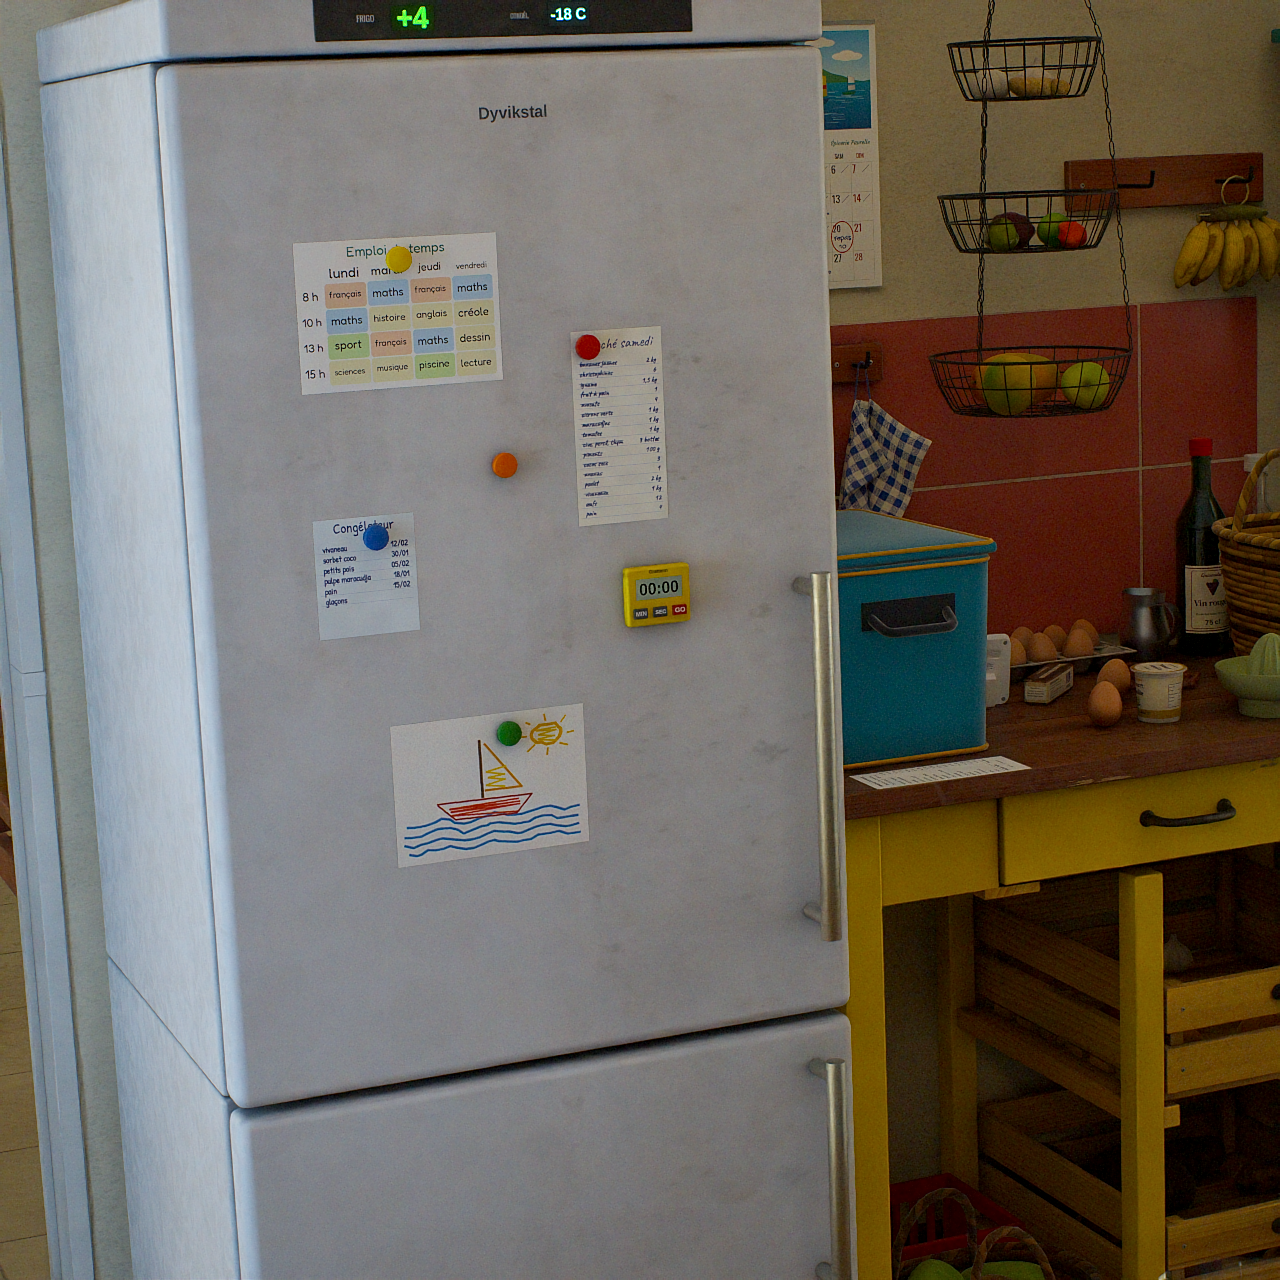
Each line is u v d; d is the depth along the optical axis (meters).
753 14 2.828
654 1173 2.979
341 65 2.672
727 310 2.863
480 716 2.824
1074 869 3.284
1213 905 4.063
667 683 2.900
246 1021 2.777
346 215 2.694
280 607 2.727
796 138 2.864
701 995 2.969
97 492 3.128
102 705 3.236
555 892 2.886
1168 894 3.944
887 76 3.664
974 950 3.826
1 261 3.258
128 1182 3.416
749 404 2.888
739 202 2.851
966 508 3.798
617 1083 2.946
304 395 2.705
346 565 2.746
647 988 2.943
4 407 3.285
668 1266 3.003
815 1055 3.034
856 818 3.126
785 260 2.880
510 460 2.784
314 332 2.699
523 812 2.858
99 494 3.118
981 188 3.685
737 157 2.842
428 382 2.751
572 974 2.907
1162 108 3.832
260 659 2.727
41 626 3.342
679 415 2.860
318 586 2.738
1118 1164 3.806
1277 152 3.914
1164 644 3.805
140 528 2.927
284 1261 2.830
